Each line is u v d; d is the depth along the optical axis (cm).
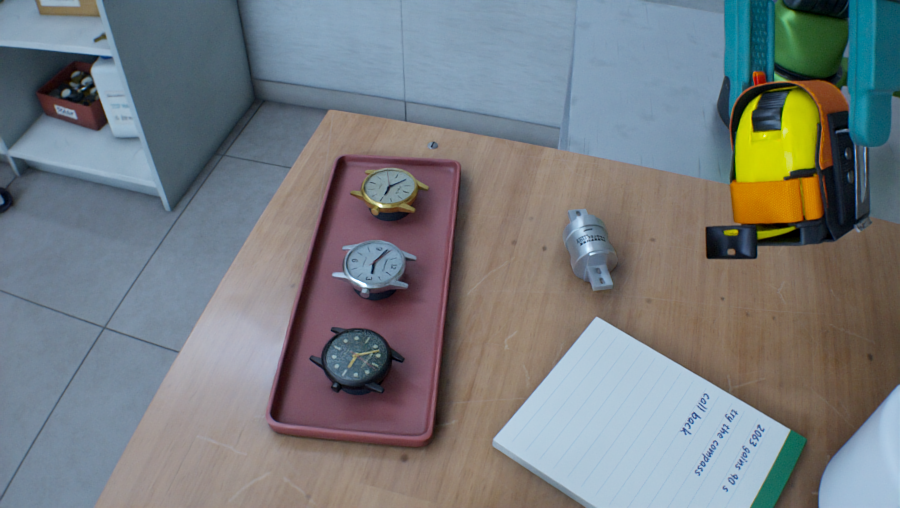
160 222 170.2
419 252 46.9
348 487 36.1
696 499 34.4
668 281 45.6
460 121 190.4
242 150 188.5
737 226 29.7
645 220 49.4
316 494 35.8
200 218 171.1
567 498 35.6
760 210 32.5
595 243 44.0
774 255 47.1
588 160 53.7
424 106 190.0
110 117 171.6
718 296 44.7
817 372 40.4
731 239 30.0
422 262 46.3
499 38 169.2
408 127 56.4
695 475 35.4
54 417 131.8
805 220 31.4
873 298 44.3
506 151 54.4
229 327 43.2
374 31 177.6
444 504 35.5
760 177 33.0
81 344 144.6
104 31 144.5
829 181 32.6
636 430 37.4
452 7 166.4
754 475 35.2
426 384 40.1
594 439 37.1
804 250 47.4
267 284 45.5
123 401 135.4
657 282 45.6
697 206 50.4
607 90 91.5
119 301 153.1
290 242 48.0
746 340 42.3
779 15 75.5
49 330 146.9
